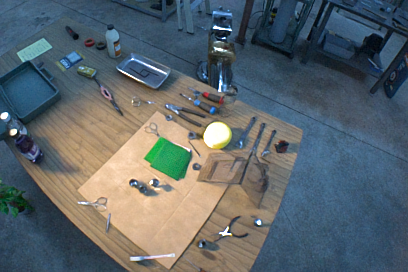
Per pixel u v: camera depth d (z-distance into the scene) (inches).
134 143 32.46
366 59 75.10
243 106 36.81
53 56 48.50
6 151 62.89
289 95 77.17
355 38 102.09
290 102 74.66
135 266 19.31
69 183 27.57
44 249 41.30
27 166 29.11
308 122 67.18
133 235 22.22
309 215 43.91
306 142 61.54
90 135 33.73
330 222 40.77
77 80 42.88
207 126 34.36
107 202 25.56
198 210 24.36
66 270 37.75
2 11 136.24
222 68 68.82
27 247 41.03
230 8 126.67
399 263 26.00
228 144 31.62
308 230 40.82
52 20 123.14
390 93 67.54
